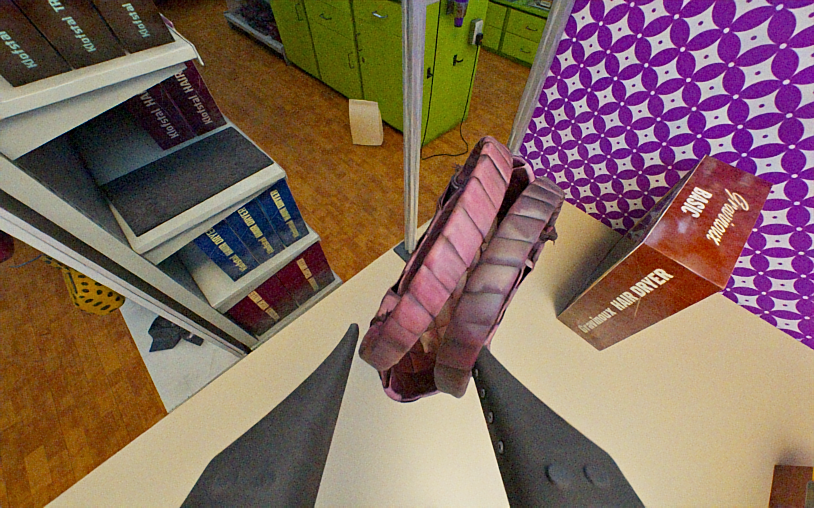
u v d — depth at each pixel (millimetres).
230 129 939
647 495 464
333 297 648
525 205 101
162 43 540
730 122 497
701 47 473
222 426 510
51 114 481
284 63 2995
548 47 606
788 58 419
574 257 712
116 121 965
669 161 590
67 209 556
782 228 525
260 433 71
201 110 889
